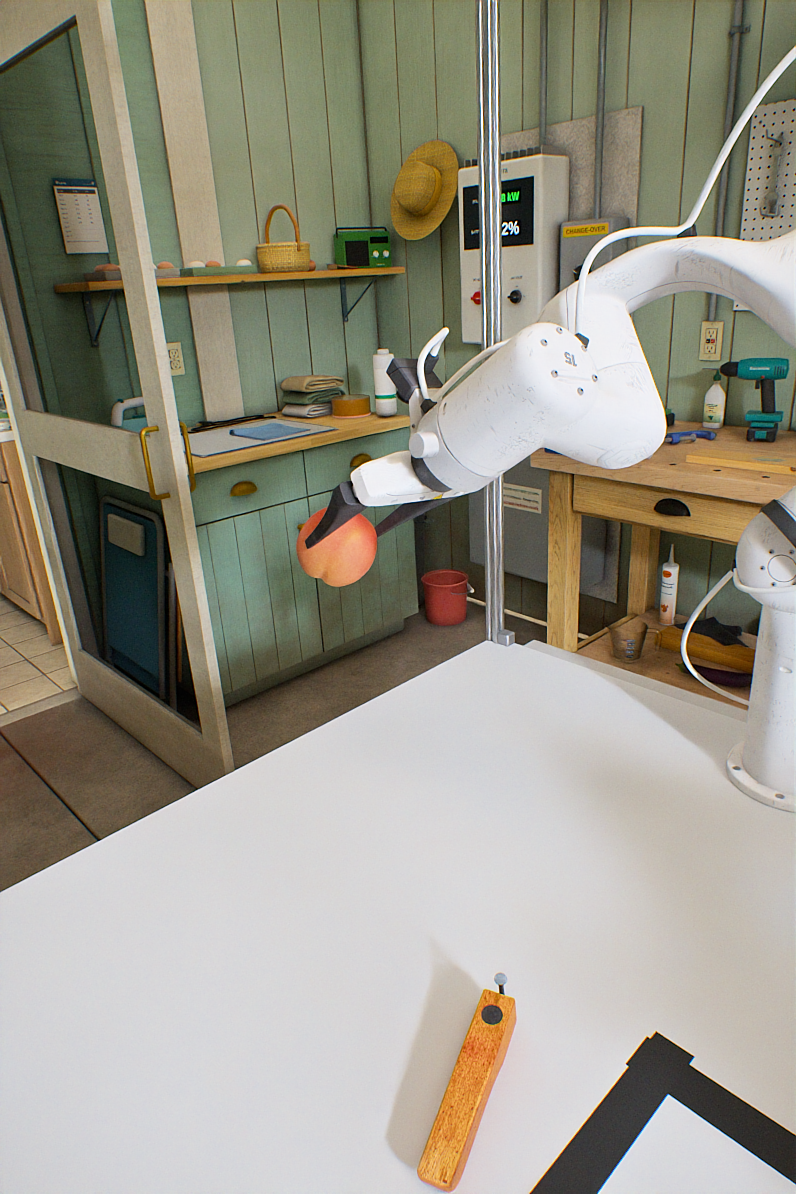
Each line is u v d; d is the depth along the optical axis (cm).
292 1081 53.7
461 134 287.5
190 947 65.1
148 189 268.1
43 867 207.2
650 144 239.2
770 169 215.5
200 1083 54.0
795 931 63.3
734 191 225.9
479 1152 48.7
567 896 68.1
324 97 304.8
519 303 270.6
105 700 274.1
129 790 237.1
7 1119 52.3
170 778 241.8
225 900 69.9
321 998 59.8
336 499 65.8
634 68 236.0
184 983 61.8
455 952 63.2
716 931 63.7
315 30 295.6
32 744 264.6
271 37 284.6
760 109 212.9
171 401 178.6
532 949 63.0
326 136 309.4
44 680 308.4
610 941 63.4
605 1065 53.6
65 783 242.4
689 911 65.8
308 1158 49.0
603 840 74.5
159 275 253.6
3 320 238.5
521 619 337.6
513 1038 55.8
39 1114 52.5
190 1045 56.7
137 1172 48.7
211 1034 57.4
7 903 71.0
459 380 323.6
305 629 287.0
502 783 83.7
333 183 316.6
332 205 318.7
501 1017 53.8
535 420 54.4
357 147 320.2
